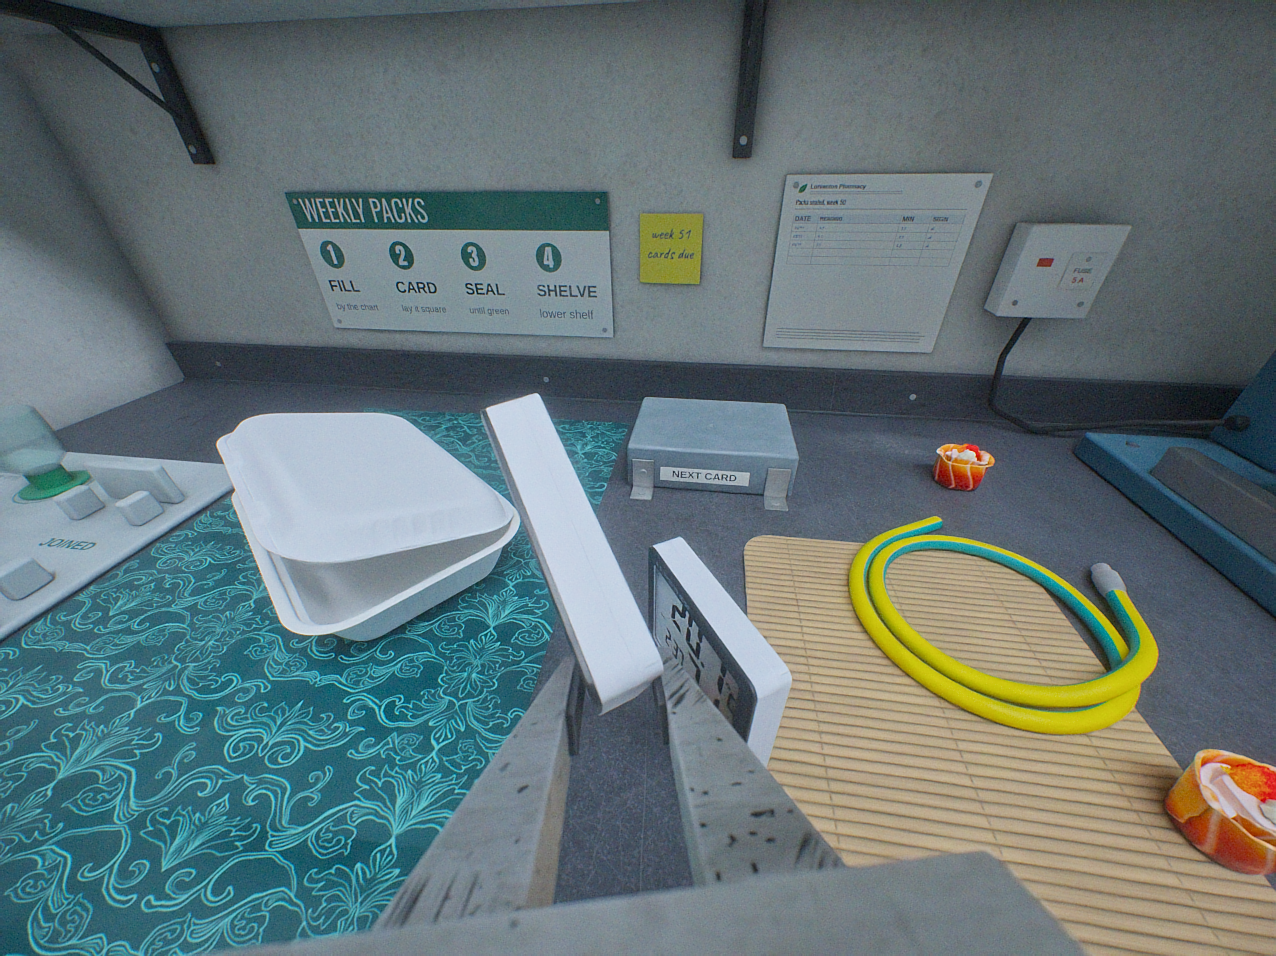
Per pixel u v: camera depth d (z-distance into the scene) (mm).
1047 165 473
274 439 350
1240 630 334
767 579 375
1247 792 215
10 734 278
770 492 470
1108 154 461
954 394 598
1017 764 258
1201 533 395
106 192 624
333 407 664
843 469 517
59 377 613
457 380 689
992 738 270
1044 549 407
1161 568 386
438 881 67
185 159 586
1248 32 405
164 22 494
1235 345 537
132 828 235
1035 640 325
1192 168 458
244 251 642
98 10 457
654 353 640
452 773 258
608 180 534
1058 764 258
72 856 226
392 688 301
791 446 461
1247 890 212
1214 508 391
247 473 330
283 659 318
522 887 65
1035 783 250
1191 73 423
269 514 288
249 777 256
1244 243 485
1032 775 253
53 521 437
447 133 531
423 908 63
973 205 495
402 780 255
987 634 330
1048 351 569
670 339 626
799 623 339
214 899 211
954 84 449
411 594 302
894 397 611
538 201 552
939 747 266
